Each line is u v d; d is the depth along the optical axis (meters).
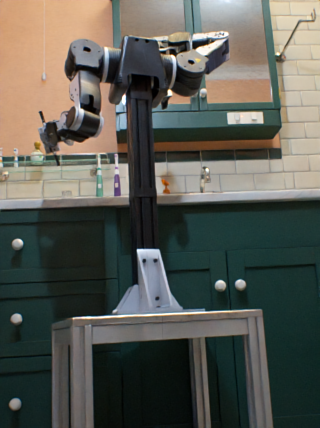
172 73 1.462
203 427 1.466
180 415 1.512
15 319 1.497
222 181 2.217
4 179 2.145
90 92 1.320
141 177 1.369
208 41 1.642
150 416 1.505
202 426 1.459
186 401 1.522
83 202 1.621
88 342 1.058
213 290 1.596
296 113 2.317
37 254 1.591
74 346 1.047
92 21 2.362
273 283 1.622
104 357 1.527
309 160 2.269
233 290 1.600
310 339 1.590
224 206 1.682
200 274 1.612
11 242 1.594
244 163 2.243
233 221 1.672
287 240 1.670
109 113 2.264
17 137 2.208
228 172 2.228
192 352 1.508
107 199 1.629
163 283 1.278
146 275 1.302
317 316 1.608
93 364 1.520
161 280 1.294
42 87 2.270
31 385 1.502
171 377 1.535
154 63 1.429
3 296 1.547
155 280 1.306
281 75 2.358
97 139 2.232
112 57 1.404
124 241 1.632
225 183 2.216
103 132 2.241
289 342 1.583
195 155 2.233
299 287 1.625
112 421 1.487
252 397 1.156
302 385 1.556
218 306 1.585
